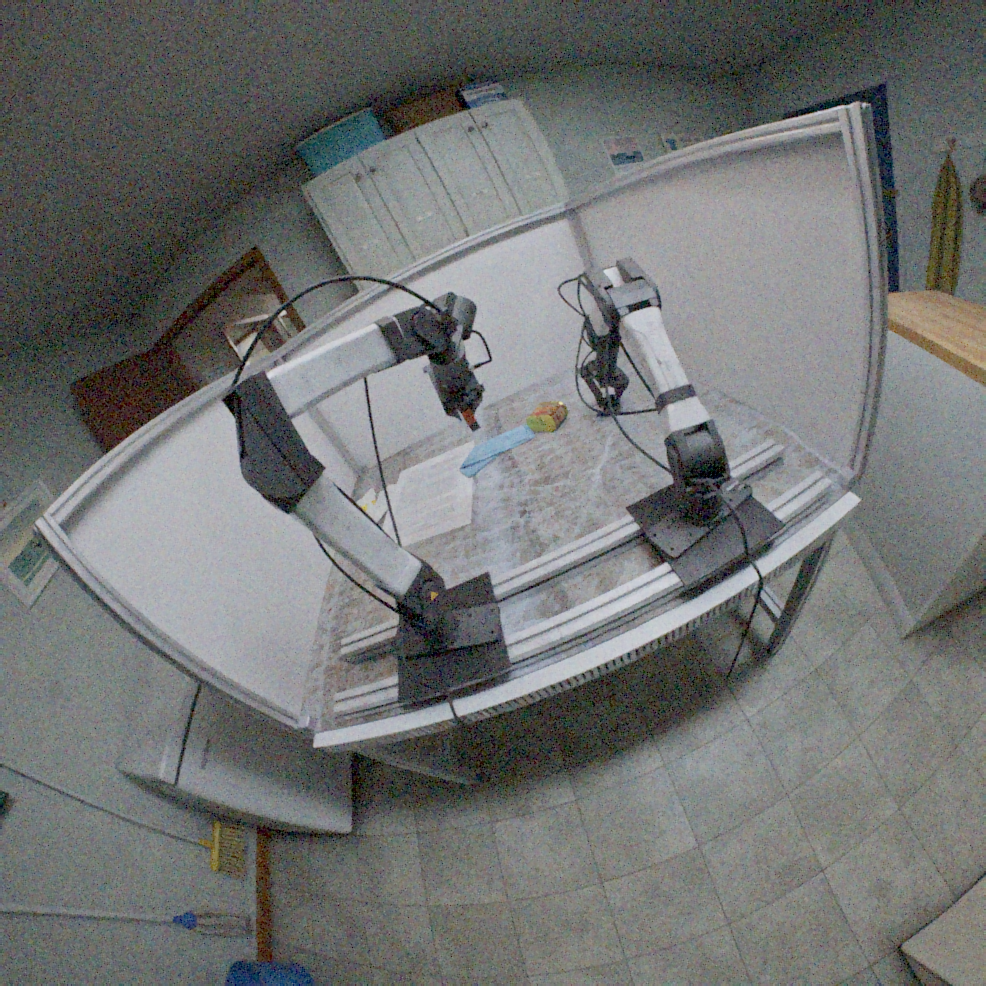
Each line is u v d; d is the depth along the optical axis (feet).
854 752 1.553
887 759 1.230
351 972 1.313
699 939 1.014
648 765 2.718
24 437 1.815
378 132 3.244
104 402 3.165
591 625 1.506
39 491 2.032
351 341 1.147
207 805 2.086
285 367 0.977
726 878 1.413
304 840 3.047
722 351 2.258
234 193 3.467
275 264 4.794
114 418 3.361
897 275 2.946
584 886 1.951
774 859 1.299
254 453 0.893
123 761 1.665
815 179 0.658
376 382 3.957
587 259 3.396
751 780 2.064
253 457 0.892
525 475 2.858
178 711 2.054
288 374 0.982
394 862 2.657
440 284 3.439
